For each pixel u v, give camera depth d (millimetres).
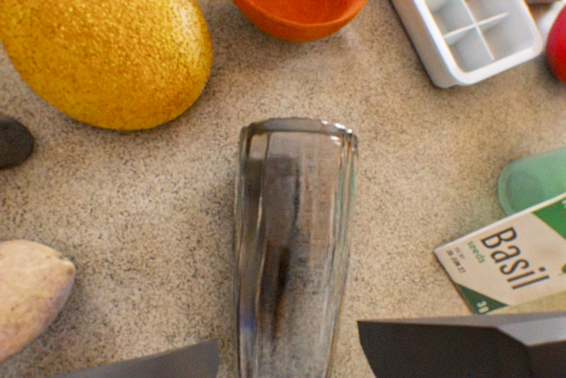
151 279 194
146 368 66
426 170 249
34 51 143
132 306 189
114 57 148
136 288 191
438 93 263
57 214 188
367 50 254
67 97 154
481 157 263
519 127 277
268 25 188
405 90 256
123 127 181
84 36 142
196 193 208
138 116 172
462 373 52
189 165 209
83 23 141
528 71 290
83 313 183
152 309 192
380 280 227
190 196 207
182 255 200
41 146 191
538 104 286
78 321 182
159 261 197
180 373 79
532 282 215
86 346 181
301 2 237
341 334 215
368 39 255
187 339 193
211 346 102
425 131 254
